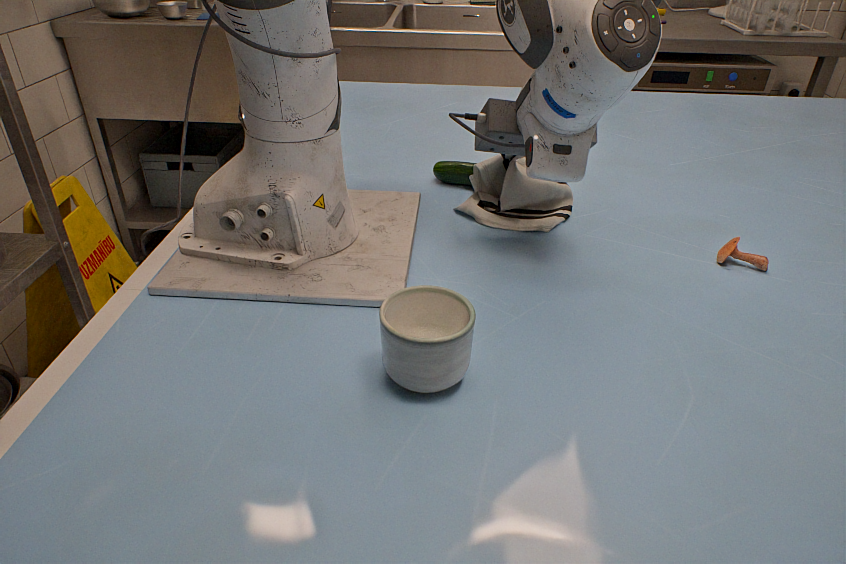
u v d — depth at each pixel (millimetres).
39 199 1180
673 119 1233
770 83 1780
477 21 2243
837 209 877
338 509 433
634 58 518
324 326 618
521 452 480
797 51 1727
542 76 601
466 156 1036
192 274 678
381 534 416
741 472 467
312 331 610
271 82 606
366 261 708
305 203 675
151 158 2208
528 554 405
